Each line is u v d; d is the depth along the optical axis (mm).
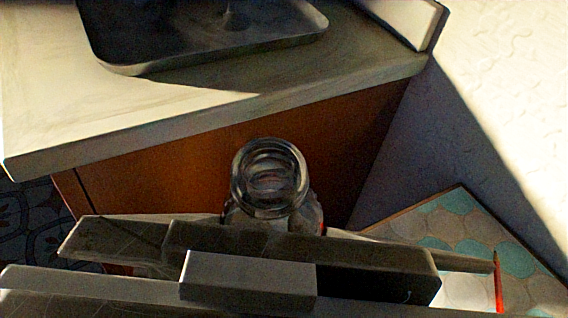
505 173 429
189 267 59
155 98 347
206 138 391
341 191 659
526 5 355
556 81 352
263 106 379
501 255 412
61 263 1148
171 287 61
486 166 449
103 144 312
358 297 69
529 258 413
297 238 68
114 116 324
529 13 355
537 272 402
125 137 319
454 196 465
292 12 496
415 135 540
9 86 335
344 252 67
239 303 60
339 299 64
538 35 354
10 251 1154
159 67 365
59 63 367
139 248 67
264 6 499
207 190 457
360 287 68
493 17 387
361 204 724
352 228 784
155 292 60
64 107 325
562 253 396
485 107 427
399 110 554
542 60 357
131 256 65
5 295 55
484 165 451
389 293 69
